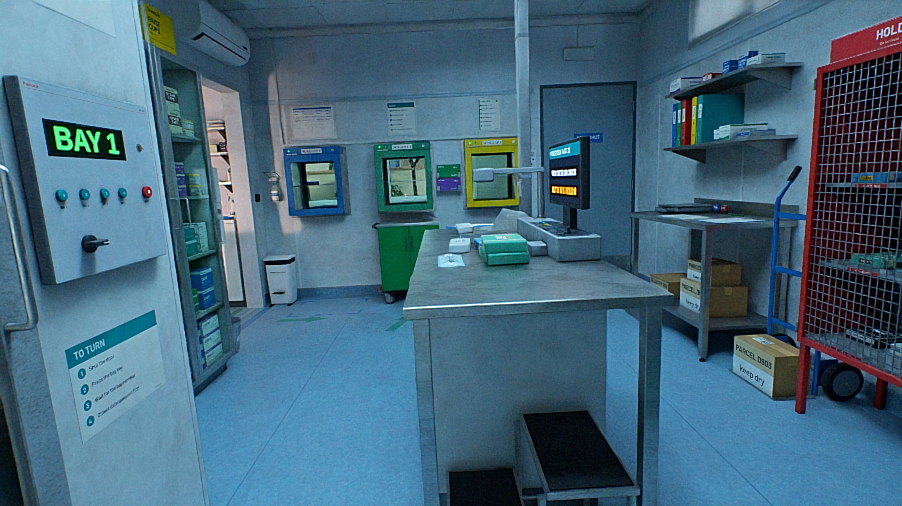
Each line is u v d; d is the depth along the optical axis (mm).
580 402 1560
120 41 927
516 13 2497
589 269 1403
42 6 745
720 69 3315
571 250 1528
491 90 4598
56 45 768
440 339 1514
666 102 4113
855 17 2240
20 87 673
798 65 2566
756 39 2932
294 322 4035
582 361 1537
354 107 4599
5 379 636
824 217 2041
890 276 1741
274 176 4678
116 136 869
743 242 3157
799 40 2589
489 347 1522
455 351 1521
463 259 1680
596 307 1082
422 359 1108
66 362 757
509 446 1580
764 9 2862
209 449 2119
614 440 2038
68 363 760
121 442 873
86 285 807
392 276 4405
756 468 1805
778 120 2778
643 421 1151
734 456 1886
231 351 2991
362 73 4550
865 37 1749
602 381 1550
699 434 2052
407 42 4514
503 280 1310
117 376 871
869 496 1627
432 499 1167
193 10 3236
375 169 4695
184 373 1093
